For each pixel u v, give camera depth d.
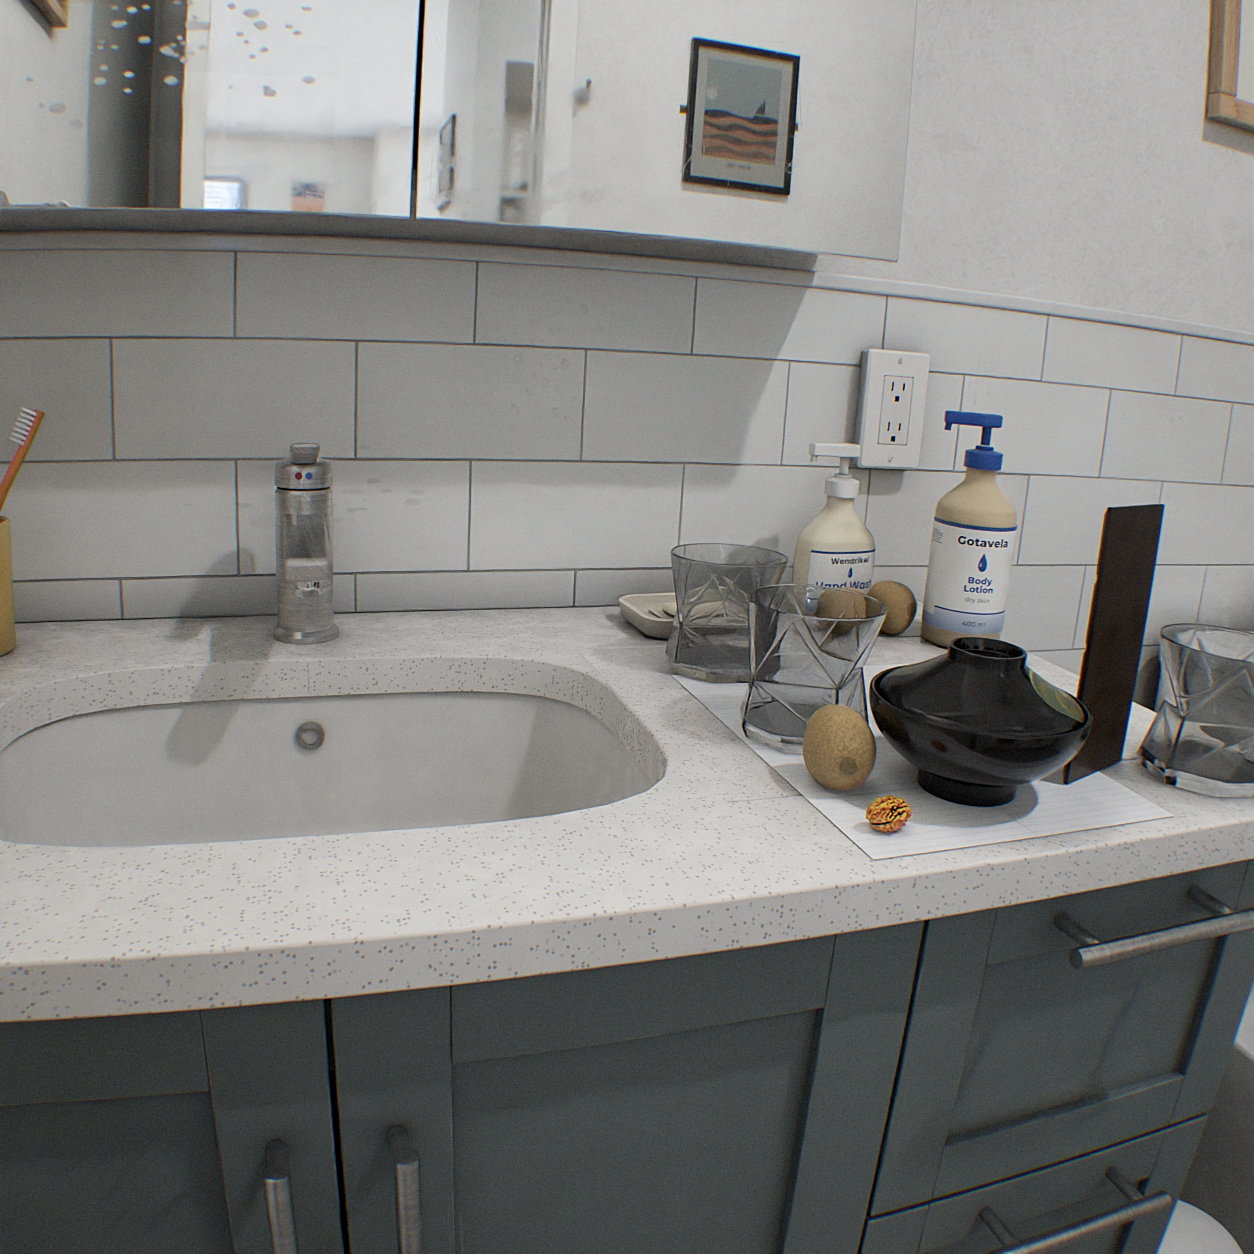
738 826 0.554
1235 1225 1.120
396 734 0.822
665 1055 0.532
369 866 0.489
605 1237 0.557
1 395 0.781
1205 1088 0.687
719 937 0.486
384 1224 0.500
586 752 0.804
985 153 0.990
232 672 0.770
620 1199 0.552
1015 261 1.032
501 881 0.484
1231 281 1.126
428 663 0.814
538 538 0.952
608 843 0.528
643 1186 0.554
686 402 0.960
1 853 0.469
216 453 0.847
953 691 0.572
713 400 0.967
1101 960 0.542
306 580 0.693
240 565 0.878
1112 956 0.544
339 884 0.471
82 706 0.725
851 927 0.509
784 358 0.977
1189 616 1.228
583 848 0.521
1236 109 1.042
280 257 0.820
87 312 0.785
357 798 0.819
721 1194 0.574
